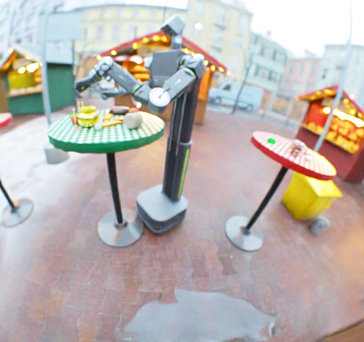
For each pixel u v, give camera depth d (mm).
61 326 544
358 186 3352
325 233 1576
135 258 1145
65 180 1778
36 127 3280
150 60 861
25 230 1038
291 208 1875
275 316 787
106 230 1288
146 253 1202
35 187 1536
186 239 1389
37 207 1306
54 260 931
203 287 1013
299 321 705
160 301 885
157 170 2342
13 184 1456
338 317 598
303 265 1184
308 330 609
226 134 4790
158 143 3263
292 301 875
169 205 1412
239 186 2303
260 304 890
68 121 750
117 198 1144
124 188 1868
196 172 2467
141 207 1352
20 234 982
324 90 3565
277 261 1240
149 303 860
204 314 834
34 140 2610
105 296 833
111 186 1067
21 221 1080
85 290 825
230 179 2441
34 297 621
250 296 953
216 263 1205
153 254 1206
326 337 474
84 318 655
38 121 3737
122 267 1055
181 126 1064
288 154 824
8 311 406
